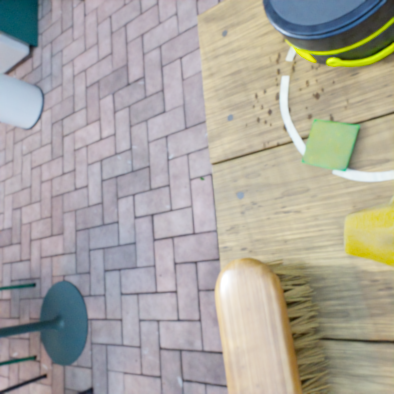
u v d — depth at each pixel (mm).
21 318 2081
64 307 1820
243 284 296
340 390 304
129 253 1618
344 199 319
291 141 357
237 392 290
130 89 1736
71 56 2073
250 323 289
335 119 331
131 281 1591
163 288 1479
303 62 356
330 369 310
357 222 292
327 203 327
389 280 291
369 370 293
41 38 2304
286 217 349
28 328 1685
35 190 2144
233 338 297
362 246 302
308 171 341
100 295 1706
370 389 291
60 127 2060
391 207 271
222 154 401
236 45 406
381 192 302
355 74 325
